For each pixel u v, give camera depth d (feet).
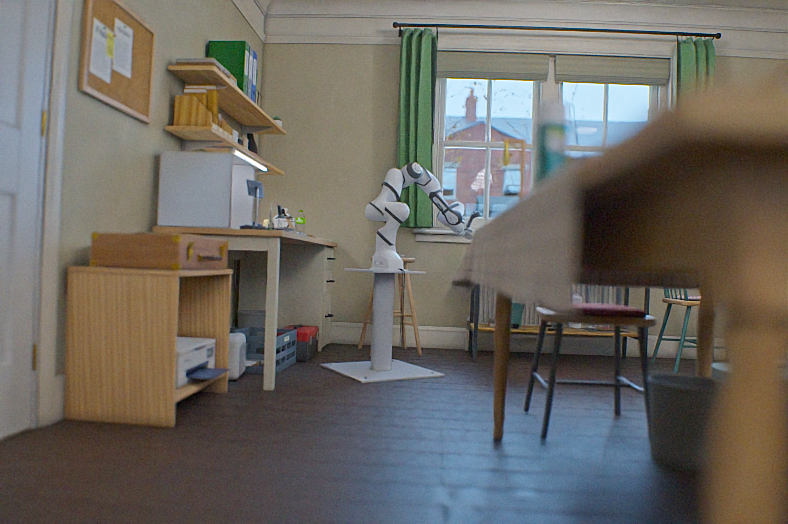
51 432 6.488
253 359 10.477
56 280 6.835
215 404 8.174
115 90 7.983
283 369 10.975
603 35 14.496
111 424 6.941
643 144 1.554
